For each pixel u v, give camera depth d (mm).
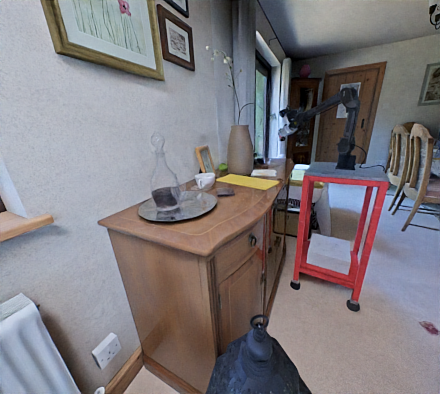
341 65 3395
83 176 630
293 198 2077
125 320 848
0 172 500
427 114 3113
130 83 745
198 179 927
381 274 1454
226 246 570
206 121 1267
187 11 964
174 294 626
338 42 2926
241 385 401
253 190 890
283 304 1250
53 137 548
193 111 1128
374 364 919
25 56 480
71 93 576
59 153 565
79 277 653
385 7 2078
